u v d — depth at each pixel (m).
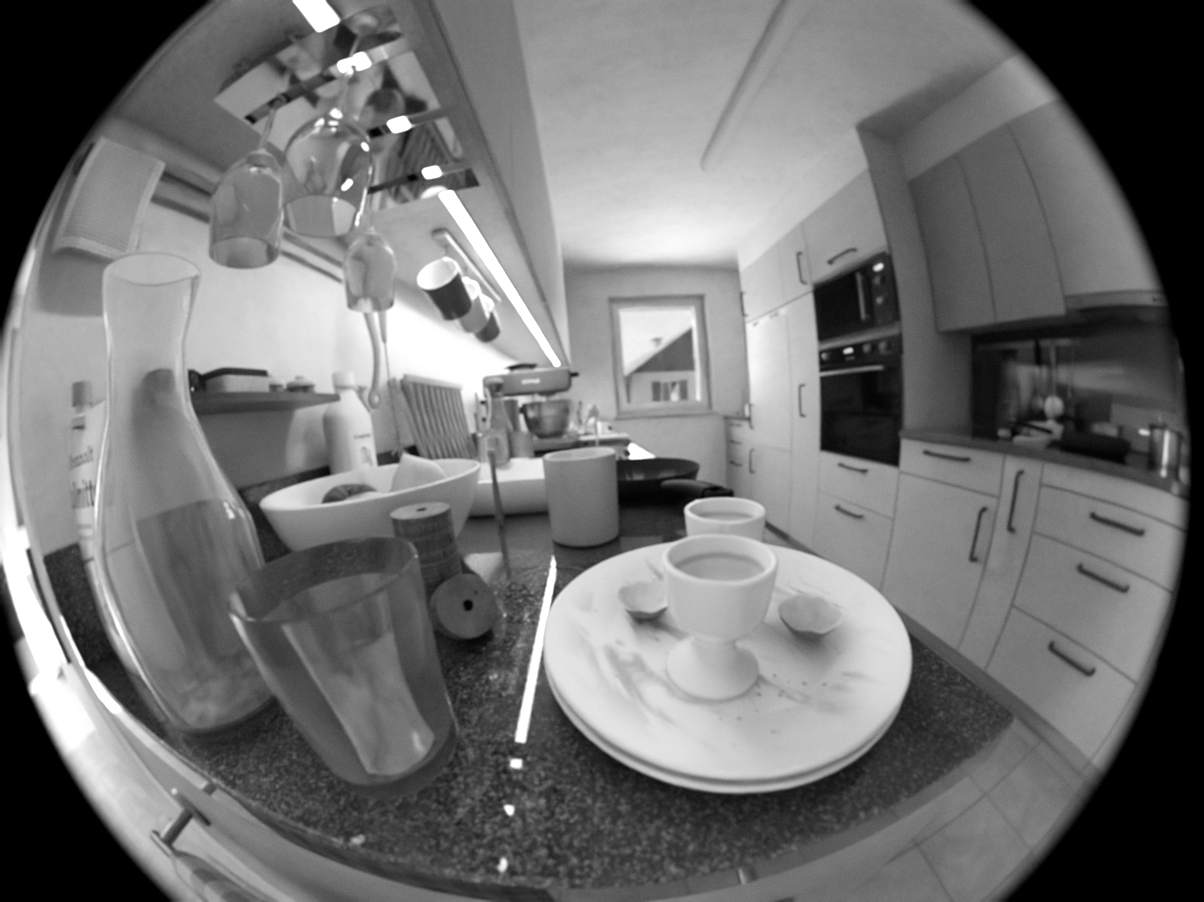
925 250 0.991
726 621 0.116
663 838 0.078
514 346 1.752
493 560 0.329
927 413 1.128
